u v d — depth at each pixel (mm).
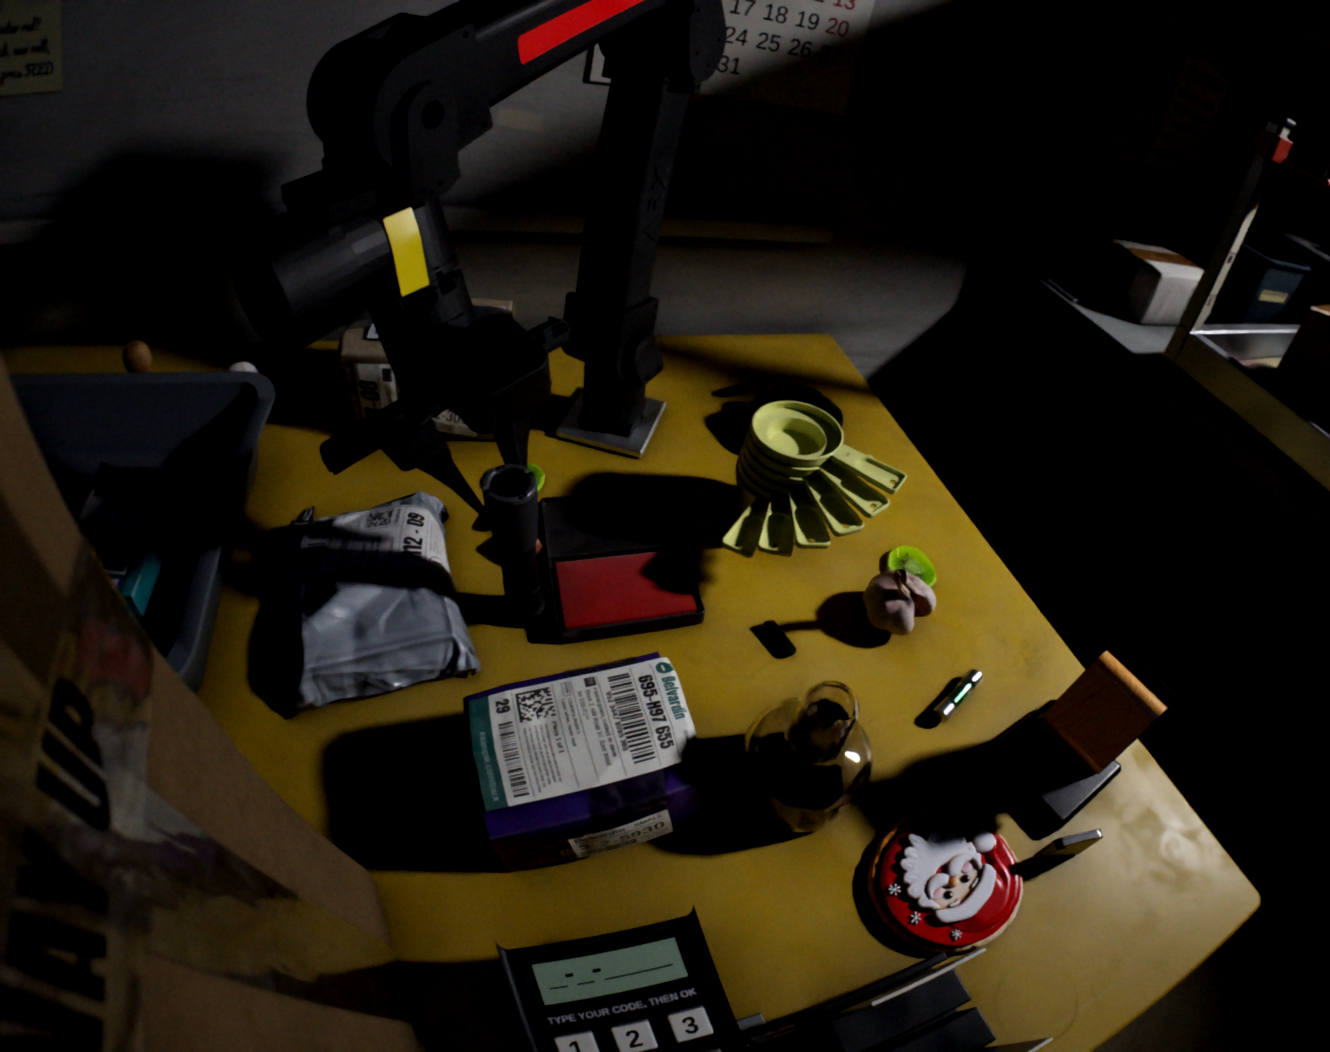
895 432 740
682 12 418
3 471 55
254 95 450
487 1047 167
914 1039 210
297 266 216
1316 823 1020
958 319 1035
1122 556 1151
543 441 575
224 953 68
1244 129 1103
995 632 516
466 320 312
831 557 551
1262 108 1093
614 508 528
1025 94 855
